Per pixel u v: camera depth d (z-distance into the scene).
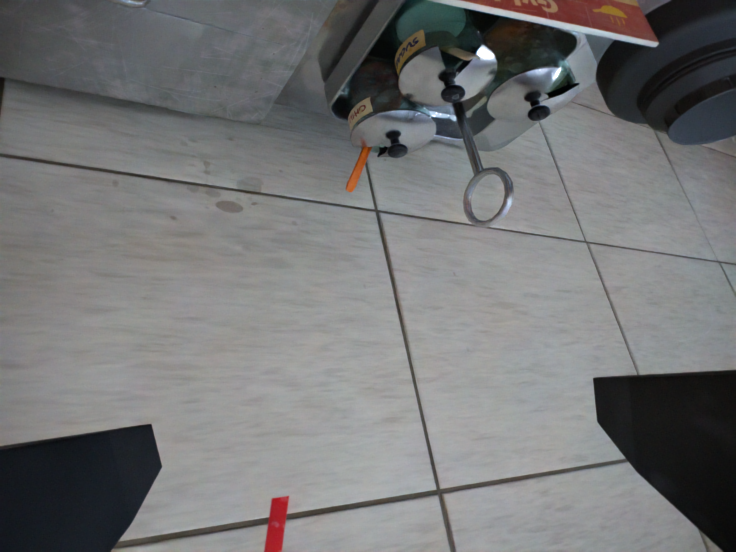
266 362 0.426
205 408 0.388
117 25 0.349
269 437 0.401
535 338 0.589
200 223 0.452
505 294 0.597
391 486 0.431
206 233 0.450
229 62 0.391
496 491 0.477
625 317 0.689
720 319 0.805
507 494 0.482
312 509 0.394
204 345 0.408
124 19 0.345
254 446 0.393
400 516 0.423
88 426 0.347
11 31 0.343
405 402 0.472
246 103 0.434
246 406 0.403
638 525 0.542
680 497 0.079
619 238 0.767
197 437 0.376
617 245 0.758
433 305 0.538
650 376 0.083
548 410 0.551
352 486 0.415
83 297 0.381
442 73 0.402
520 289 0.613
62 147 0.422
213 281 0.434
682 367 0.702
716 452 0.070
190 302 0.417
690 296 0.792
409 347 0.502
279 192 0.507
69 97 0.444
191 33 0.362
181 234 0.439
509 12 0.203
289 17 0.361
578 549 0.493
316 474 0.406
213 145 0.494
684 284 0.799
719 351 0.763
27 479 0.071
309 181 0.531
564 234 0.705
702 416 0.072
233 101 0.430
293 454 0.404
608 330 0.660
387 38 0.464
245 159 0.504
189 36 0.364
